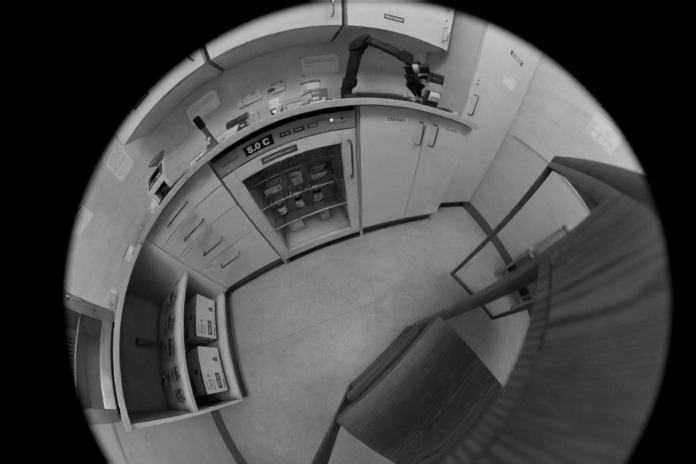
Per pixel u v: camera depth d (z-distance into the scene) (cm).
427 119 28.6
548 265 7.9
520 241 78.0
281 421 68.5
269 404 71.4
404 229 107.8
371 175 57.5
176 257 32.4
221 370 61.4
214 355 60.6
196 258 44.3
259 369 77.8
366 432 31.8
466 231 111.0
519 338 84.2
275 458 57.5
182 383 26.9
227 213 39.7
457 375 36.2
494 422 5.1
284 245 79.5
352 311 89.7
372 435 31.5
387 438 31.2
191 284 53.1
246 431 62.0
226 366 64.7
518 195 58.1
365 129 32.8
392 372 36.8
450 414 32.8
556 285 5.9
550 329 5.2
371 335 86.0
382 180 62.3
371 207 79.4
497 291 19.1
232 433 58.7
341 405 45.2
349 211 76.8
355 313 89.4
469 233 110.6
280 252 82.5
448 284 95.5
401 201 81.4
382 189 68.3
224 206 35.9
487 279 97.8
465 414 32.4
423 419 32.8
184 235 29.3
